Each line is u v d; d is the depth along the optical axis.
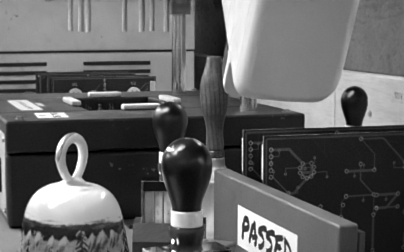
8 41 1.758
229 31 0.353
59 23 1.784
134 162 0.922
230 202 0.733
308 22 0.315
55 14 1.780
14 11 1.755
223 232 0.750
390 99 1.337
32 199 0.661
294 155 0.714
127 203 0.924
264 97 0.336
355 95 0.985
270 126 0.962
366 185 0.735
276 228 0.646
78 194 0.650
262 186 0.688
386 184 0.740
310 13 0.314
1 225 0.908
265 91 0.332
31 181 0.893
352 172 0.730
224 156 0.950
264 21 0.314
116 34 1.820
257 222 0.679
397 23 1.383
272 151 0.708
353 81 1.445
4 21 1.752
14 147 0.885
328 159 0.723
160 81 1.856
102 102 1.163
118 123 0.913
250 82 0.329
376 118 1.379
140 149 0.926
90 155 0.908
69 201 0.645
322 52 0.323
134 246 0.778
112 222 0.655
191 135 0.937
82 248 0.639
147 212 0.794
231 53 0.346
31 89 1.779
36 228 0.646
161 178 0.792
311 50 0.322
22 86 1.775
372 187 0.737
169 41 1.853
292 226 0.621
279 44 0.320
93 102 1.160
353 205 0.733
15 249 0.812
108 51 1.818
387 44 1.414
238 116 0.951
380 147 0.736
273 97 0.334
